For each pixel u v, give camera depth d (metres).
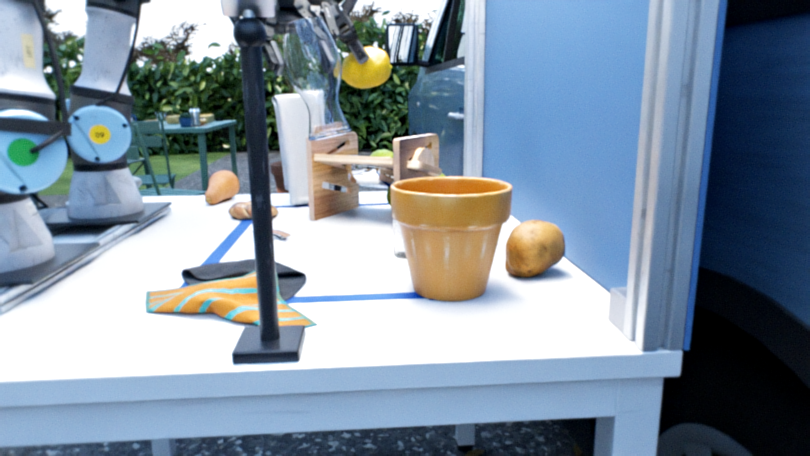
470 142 1.382
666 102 0.480
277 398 0.525
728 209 0.640
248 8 0.472
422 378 0.520
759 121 0.577
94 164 1.019
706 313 1.235
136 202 1.065
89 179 1.017
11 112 0.599
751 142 0.594
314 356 0.530
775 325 0.569
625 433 0.560
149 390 0.504
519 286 0.716
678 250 0.511
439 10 2.683
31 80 0.624
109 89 0.905
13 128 0.599
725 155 0.638
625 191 0.642
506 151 1.164
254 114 0.489
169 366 0.513
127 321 0.618
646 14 0.585
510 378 0.526
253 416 0.527
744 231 0.617
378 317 0.621
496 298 0.675
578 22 0.766
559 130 0.850
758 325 0.592
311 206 1.095
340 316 0.625
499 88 1.209
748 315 0.607
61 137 0.638
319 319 0.617
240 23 0.470
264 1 0.467
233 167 4.943
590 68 0.730
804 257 0.537
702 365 0.756
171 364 0.517
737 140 0.614
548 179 0.907
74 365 0.517
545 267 0.736
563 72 0.827
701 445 0.770
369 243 0.931
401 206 0.641
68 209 1.030
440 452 1.552
